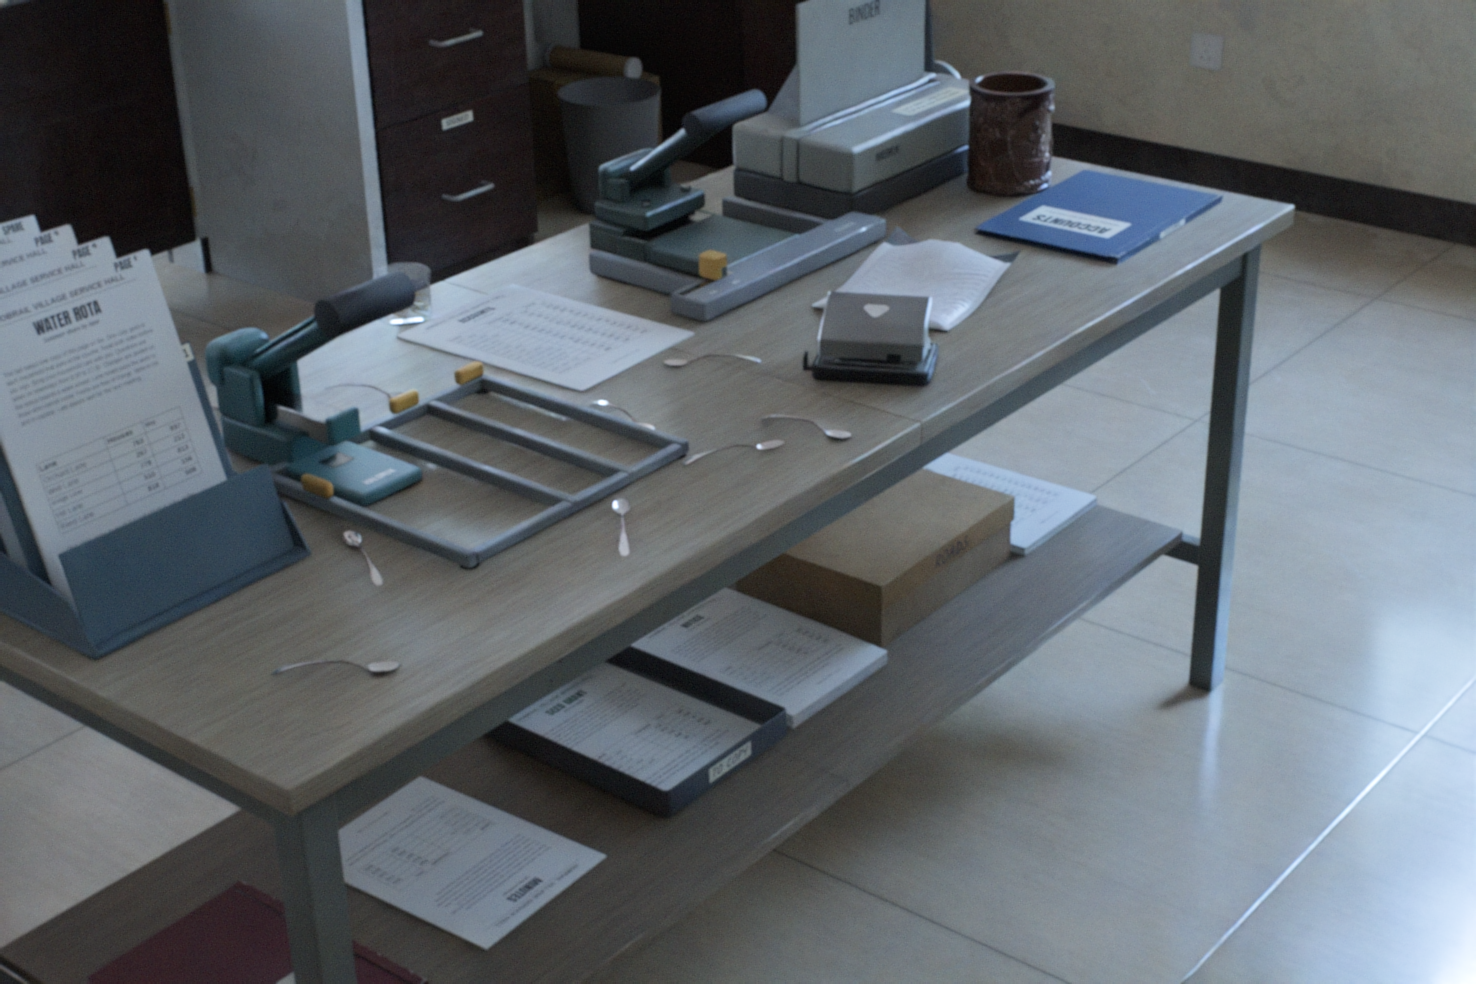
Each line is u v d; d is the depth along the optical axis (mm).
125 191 4856
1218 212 3011
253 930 2433
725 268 2731
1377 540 3768
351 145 4616
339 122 4614
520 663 1978
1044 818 3049
